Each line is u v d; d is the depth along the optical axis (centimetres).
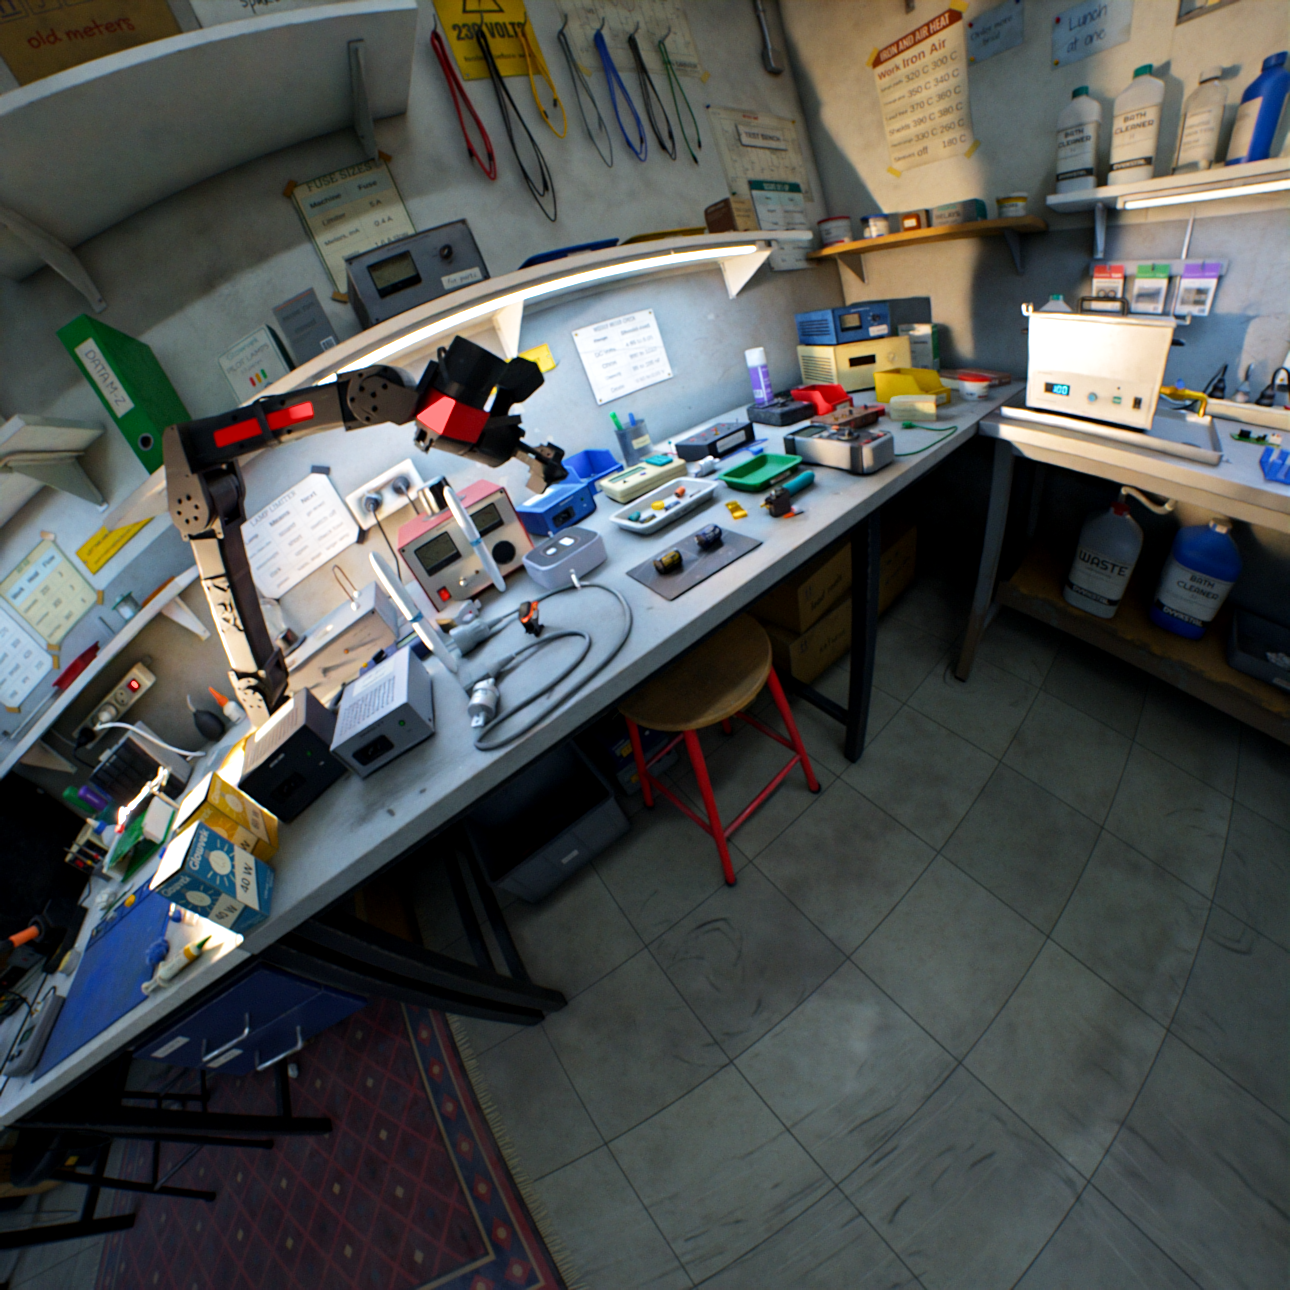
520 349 77.7
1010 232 55.2
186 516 29.0
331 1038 81.7
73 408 32.6
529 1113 63.7
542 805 126.6
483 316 66.7
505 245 63.9
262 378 45.7
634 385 95.0
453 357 32.1
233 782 53.0
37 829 41.2
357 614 61.3
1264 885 35.4
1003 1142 35.0
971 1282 21.8
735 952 81.8
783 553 48.0
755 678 67.8
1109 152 31.3
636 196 69.4
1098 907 54.6
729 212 69.7
